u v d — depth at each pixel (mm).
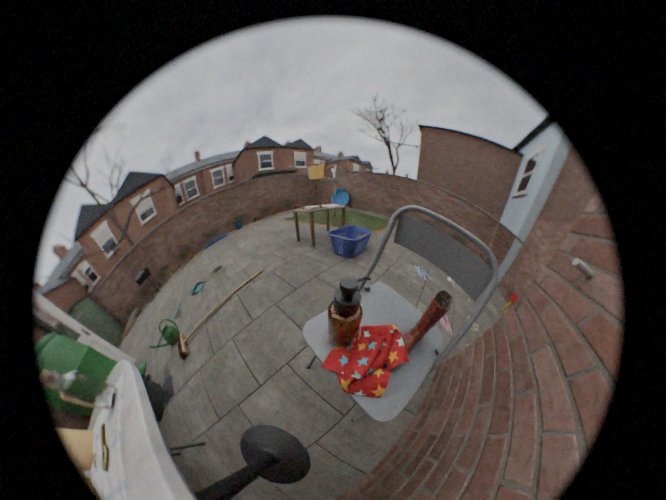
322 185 4257
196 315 977
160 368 499
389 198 3128
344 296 239
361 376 244
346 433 494
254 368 719
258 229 2679
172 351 668
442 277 1368
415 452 244
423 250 332
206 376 620
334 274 1276
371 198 3561
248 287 1198
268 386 656
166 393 378
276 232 2269
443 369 575
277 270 1348
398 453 316
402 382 275
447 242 244
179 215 1314
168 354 631
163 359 575
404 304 436
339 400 622
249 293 1141
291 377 702
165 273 1812
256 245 1910
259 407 566
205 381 593
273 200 3704
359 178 3139
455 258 245
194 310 1022
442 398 394
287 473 295
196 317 960
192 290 1277
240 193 2550
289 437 463
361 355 285
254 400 589
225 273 1429
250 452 349
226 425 436
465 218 1652
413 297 1096
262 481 223
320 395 642
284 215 3589
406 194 2605
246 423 482
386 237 368
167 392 390
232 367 703
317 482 272
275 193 3520
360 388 258
